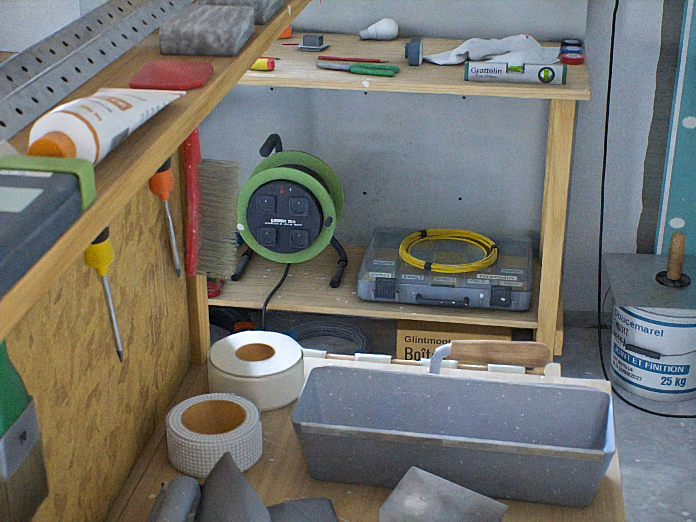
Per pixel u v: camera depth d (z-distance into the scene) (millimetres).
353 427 1250
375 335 3283
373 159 3141
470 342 1433
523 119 3029
